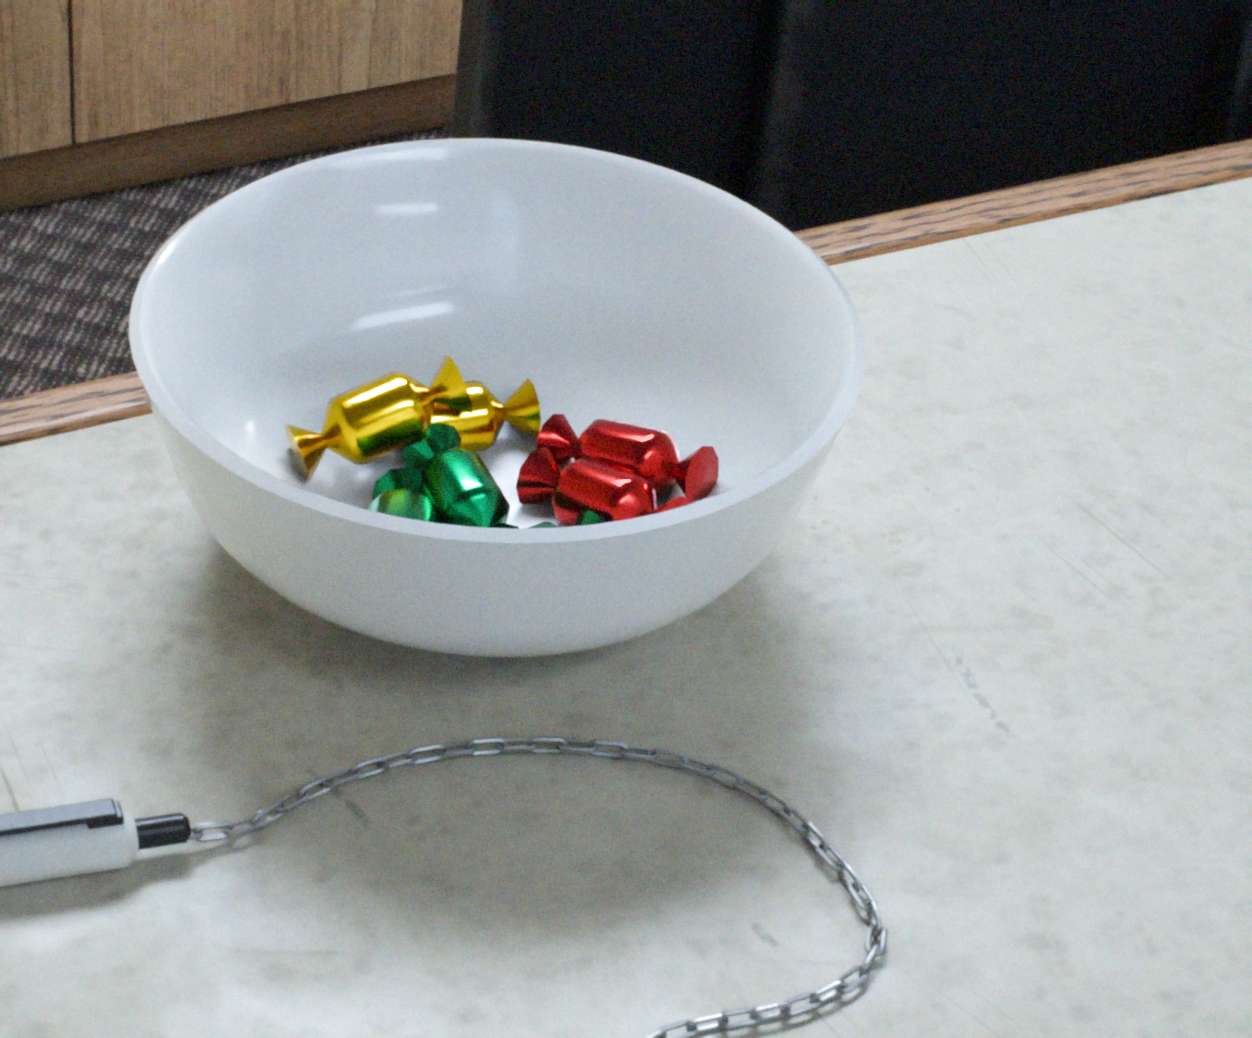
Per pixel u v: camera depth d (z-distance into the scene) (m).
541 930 0.497
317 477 0.576
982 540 0.590
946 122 0.794
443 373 0.575
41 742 0.525
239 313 0.579
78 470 0.589
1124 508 0.602
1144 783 0.536
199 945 0.489
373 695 0.542
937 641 0.564
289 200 0.585
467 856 0.510
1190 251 0.683
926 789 0.531
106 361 2.495
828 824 0.522
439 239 0.602
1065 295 0.664
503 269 0.606
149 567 0.567
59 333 2.524
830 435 0.526
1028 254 0.677
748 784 0.527
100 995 0.478
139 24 2.592
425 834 0.514
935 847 0.519
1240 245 0.687
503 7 0.726
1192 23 0.812
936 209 0.690
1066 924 0.506
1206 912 0.510
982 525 0.594
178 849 0.506
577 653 0.555
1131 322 0.658
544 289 0.606
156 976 0.482
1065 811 0.529
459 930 0.496
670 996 0.487
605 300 0.604
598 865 0.510
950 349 0.644
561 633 0.518
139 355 0.531
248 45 2.654
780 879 0.510
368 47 2.713
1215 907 0.511
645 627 0.527
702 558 0.517
